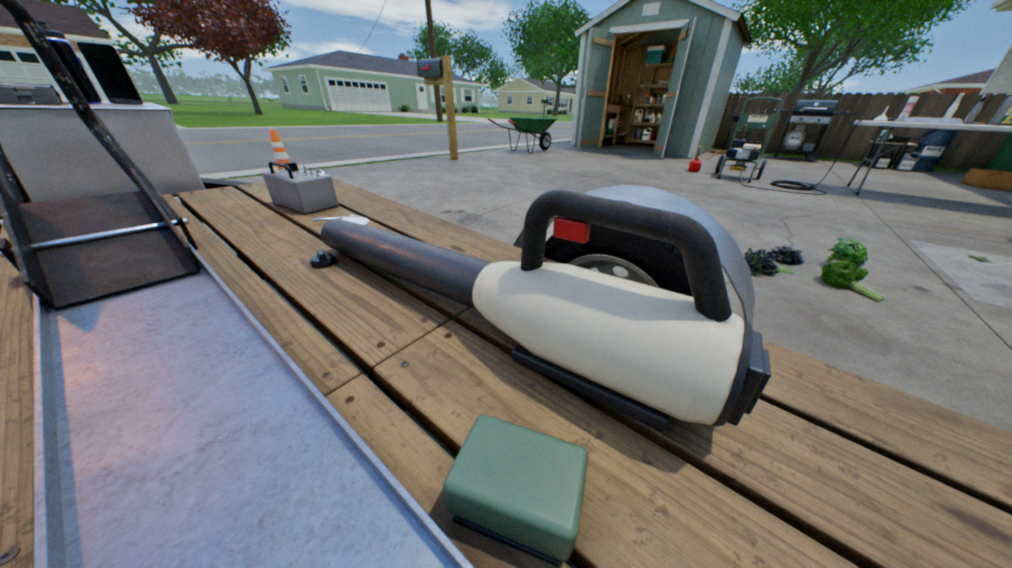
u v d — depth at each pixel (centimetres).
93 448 31.2
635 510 29.6
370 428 35.0
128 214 65.7
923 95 533.9
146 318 48.2
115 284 53.2
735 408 31.2
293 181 86.5
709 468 34.1
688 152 567.6
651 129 781.6
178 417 34.5
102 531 25.6
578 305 35.8
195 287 56.0
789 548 27.7
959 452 36.9
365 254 59.7
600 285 36.8
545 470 26.3
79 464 29.8
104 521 26.2
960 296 147.3
